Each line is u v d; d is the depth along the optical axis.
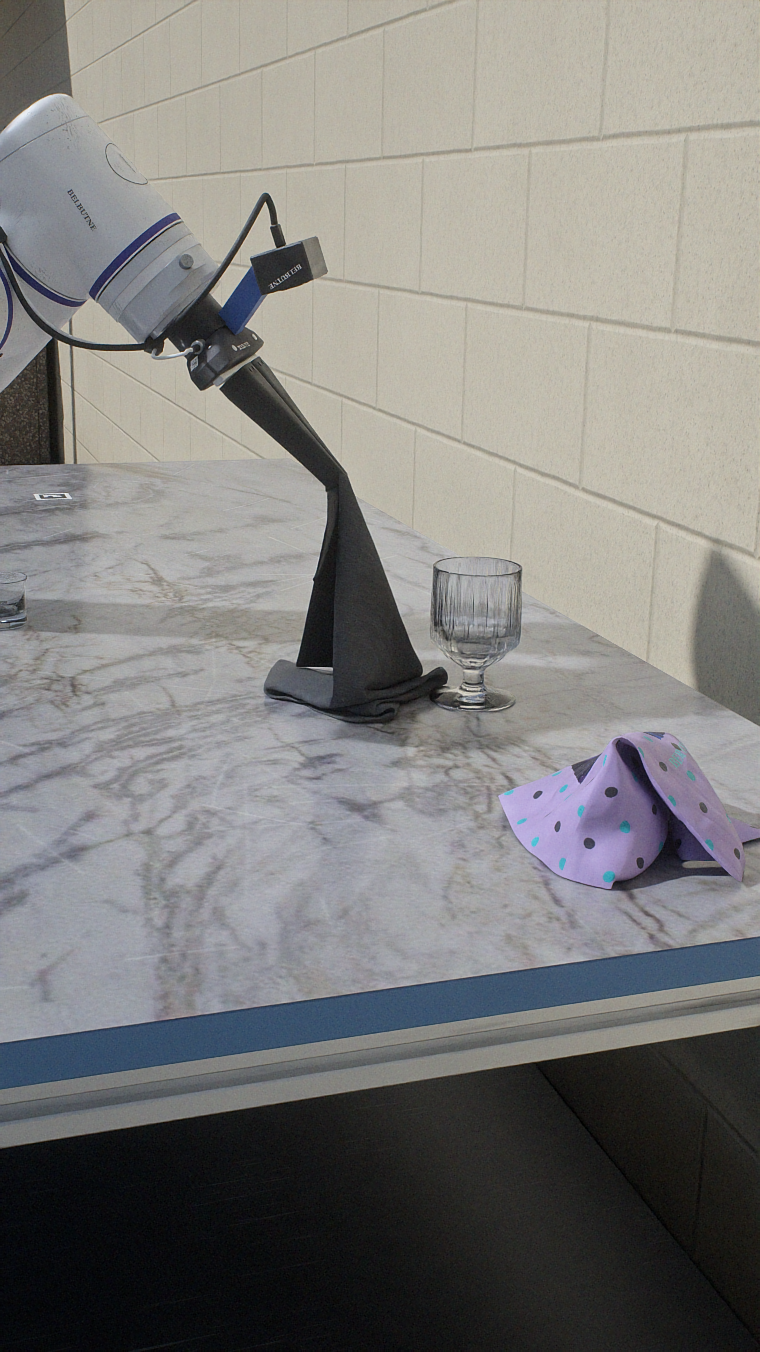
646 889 0.985
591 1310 1.320
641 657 1.763
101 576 1.798
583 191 1.822
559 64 1.860
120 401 5.300
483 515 2.194
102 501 2.266
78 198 1.231
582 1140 1.564
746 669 1.549
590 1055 1.973
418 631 1.591
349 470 2.798
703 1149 1.704
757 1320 1.618
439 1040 0.894
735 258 1.516
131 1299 1.320
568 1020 0.920
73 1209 1.437
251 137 3.314
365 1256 1.382
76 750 1.215
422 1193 1.473
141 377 4.859
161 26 4.166
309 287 2.965
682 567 1.659
